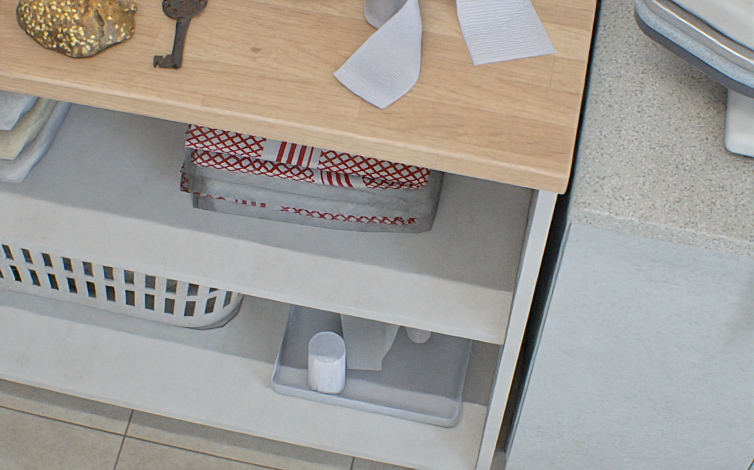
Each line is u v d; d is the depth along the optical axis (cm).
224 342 209.1
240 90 139.3
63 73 139.7
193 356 207.6
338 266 175.1
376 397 204.9
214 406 203.4
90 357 206.7
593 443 191.6
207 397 204.1
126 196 179.4
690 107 153.4
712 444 185.7
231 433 214.2
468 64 142.2
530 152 136.6
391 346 209.5
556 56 143.3
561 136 137.8
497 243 177.8
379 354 207.6
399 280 174.4
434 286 174.1
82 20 139.0
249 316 211.6
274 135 139.1
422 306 172.6
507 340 168.7
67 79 139.3
